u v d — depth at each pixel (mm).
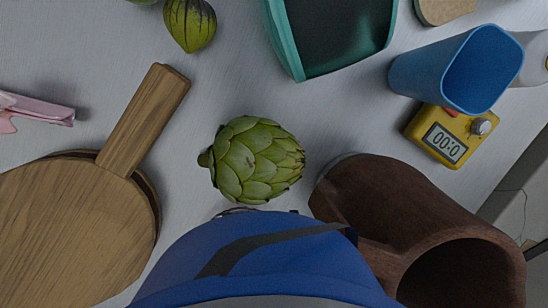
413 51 264
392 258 170
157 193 303
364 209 224
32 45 236
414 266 262
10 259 259
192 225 325
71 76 248
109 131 270
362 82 299
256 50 268
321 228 67
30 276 269
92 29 238
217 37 257
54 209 250
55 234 258
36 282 273
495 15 299
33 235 255
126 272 287
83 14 234
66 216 254
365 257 167
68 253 267
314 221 83
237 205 326
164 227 320
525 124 359
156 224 303
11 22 228
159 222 304
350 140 322
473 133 316
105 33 241
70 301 287
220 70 268
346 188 249
